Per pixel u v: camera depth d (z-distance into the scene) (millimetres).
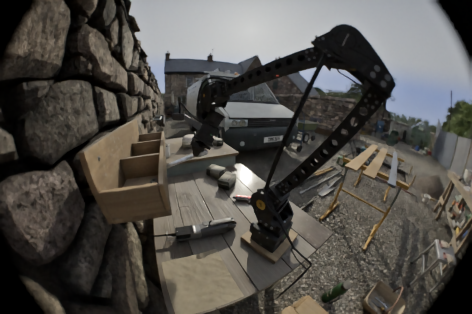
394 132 4646
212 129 473
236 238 406
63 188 103
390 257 521
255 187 703
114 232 246
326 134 5895
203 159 864
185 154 905
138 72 767
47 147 79
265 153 3363
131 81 582
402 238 619
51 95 75
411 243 475
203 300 199
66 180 115
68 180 121
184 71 15267
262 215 344
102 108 288
